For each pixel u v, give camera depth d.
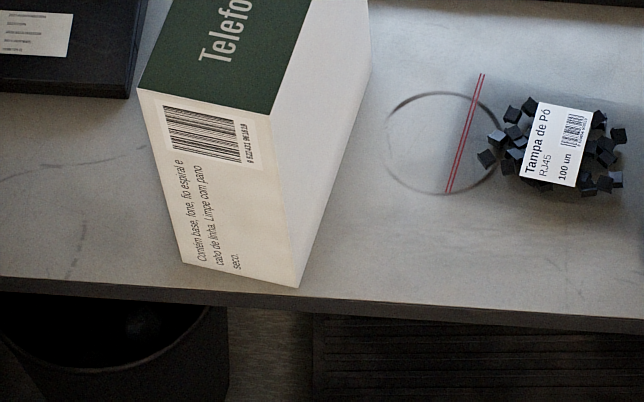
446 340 2.175
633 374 2.152
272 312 2.297
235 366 2.260
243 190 1.367
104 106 1.581
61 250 1.508
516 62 1.586
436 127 1.555
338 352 2.179
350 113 1.537
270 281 1.482
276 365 2.258
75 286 1.498
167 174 1.379
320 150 1.452
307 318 2.290
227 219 1.413
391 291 1.475
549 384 2.156
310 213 1.465
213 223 1.425
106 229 1.517
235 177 1.354
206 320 1.976
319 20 1.354
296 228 1.426
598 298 1.463
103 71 1.566
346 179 1.532
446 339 2.175
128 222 1.520
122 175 1.544
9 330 2.064
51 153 1.559
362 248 1.497
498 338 2.173
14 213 1.529
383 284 1.478
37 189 1.540
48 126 1.573
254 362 2.262
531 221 1.503
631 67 1.578
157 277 1.491
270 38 1.304
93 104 1.583
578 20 1.607
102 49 1.574
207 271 1.492
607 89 1.567
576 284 1.471
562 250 1.487
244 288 1.482
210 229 1.435
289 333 2.280
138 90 1.288
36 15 1.591
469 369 2.165
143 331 2.248
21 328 2.126
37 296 2.168
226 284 1.485
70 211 1.528
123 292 1.498
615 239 1.491
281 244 1.423
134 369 1.941
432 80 1.580
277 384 2.245
